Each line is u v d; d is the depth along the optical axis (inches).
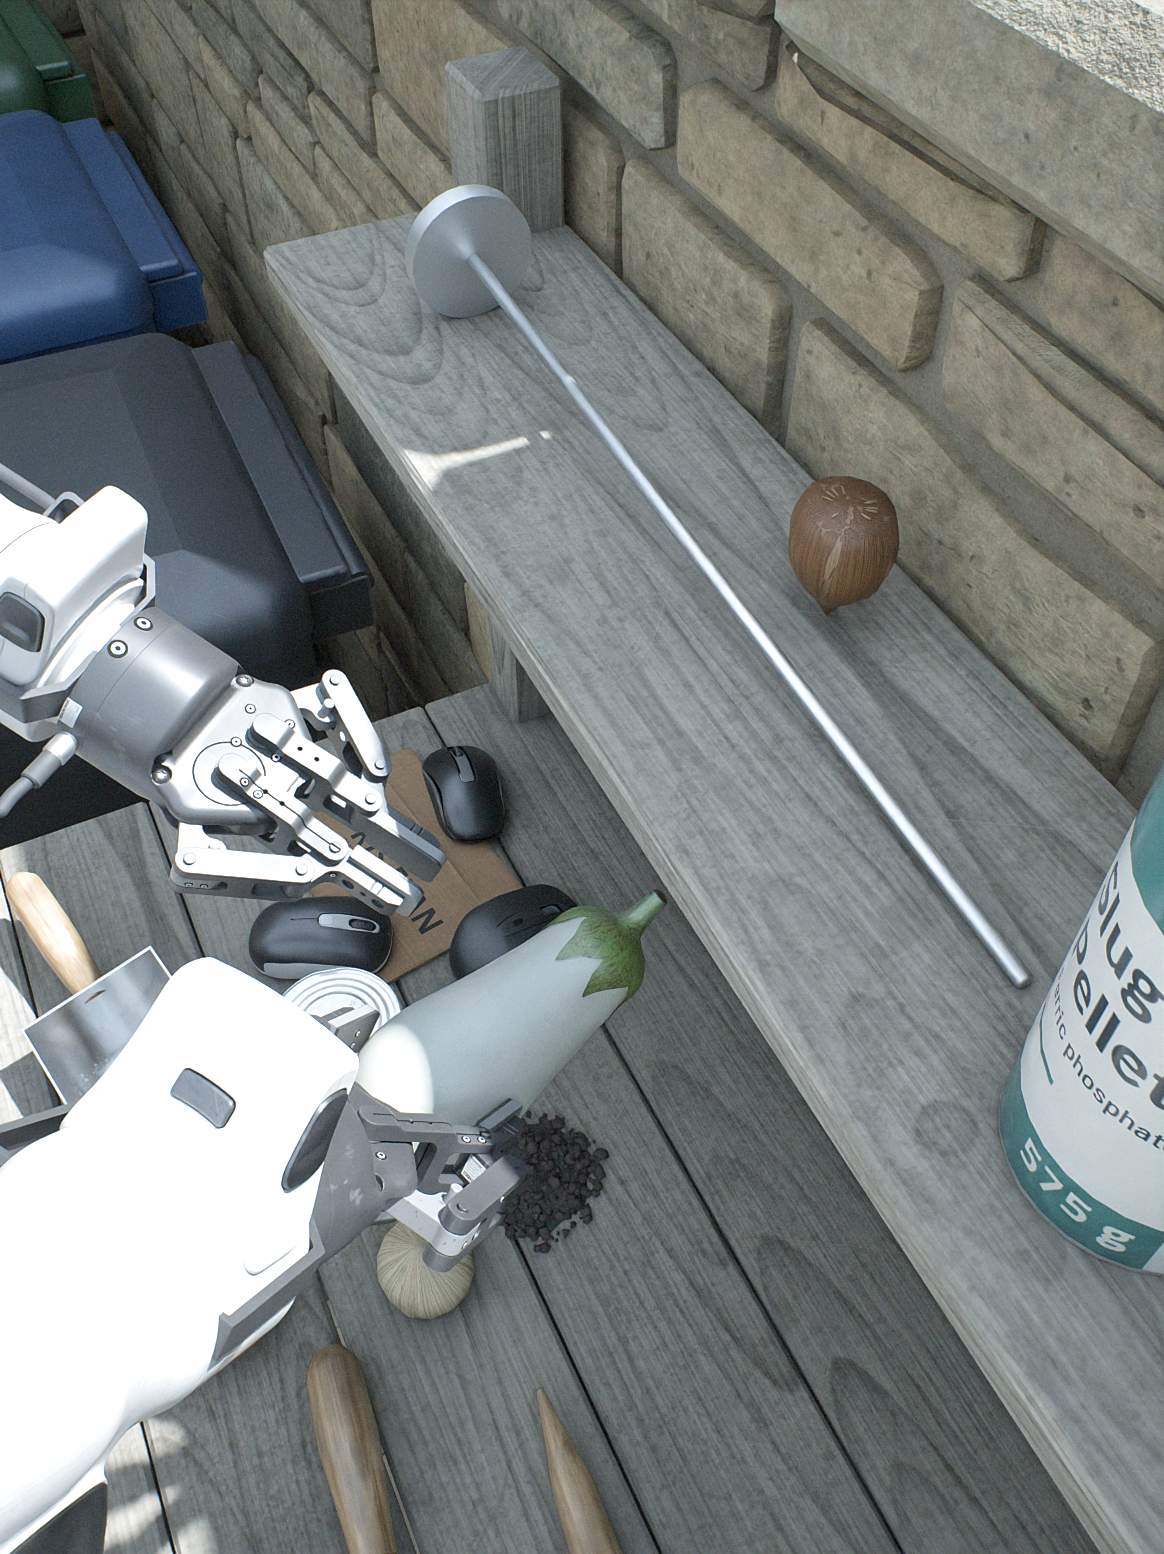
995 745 20.43
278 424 53.47
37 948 36.79
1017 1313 14.99
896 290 21.11
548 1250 31.32
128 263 59.32
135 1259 14.51
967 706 20.95
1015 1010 17.46
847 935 18.21
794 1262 31.19
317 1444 28.73
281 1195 16.01
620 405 26.15
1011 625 21.18
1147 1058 12.76
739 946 18.10
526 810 39.88
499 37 32.15
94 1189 14.86
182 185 77.80
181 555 45.79
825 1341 30.06
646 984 36.00
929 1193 15.87
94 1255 13.97
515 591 22.69
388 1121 20.35
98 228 60.77
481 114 28.05
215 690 23.42
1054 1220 15.48
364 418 26.73
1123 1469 13.99
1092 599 19.73
